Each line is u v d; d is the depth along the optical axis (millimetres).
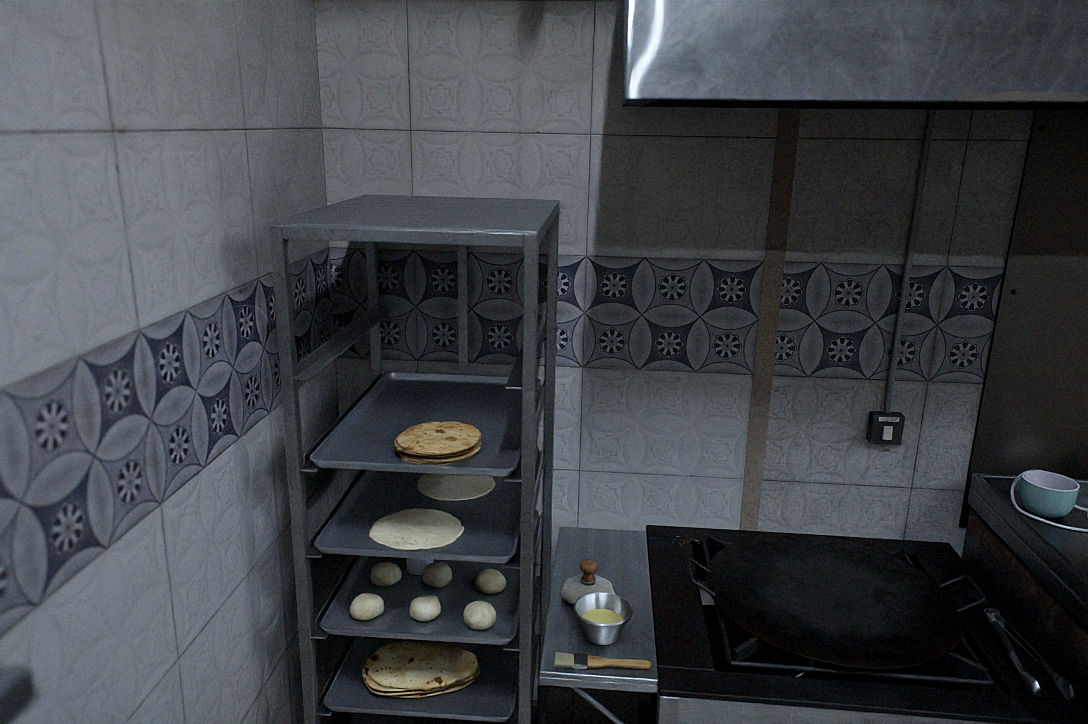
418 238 1485
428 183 2103
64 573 1157
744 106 1986
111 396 1244
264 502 1820
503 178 2085
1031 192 1994
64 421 1141
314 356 1682
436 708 1815
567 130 2040
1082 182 1978
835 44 1224
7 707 653
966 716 1577
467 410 1977
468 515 1867
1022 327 2083
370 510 1882
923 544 2205
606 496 2309
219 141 1549
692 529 2254
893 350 2113
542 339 2195
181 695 1498
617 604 1802
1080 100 1220
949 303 2085
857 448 2211
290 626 2011
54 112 1099
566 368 2213
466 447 1675
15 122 1030
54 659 1146
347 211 1702
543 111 2032
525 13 1973
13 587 1060
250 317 1709
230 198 1601
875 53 1224
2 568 1039
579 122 2032
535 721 2538
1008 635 1824
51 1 1089
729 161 2030
